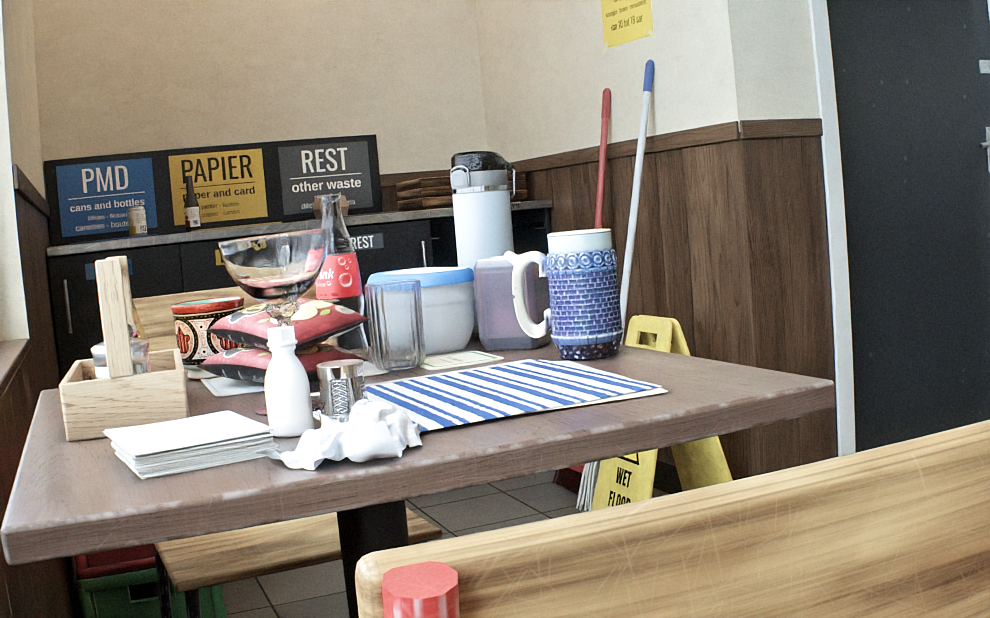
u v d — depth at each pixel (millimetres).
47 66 3484
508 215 1401
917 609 341
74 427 899
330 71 3908
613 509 295
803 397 871
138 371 940
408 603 254
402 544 1071
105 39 3562
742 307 2693
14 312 1872
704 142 2744
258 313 1139
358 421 775
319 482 706
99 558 1935
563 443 779
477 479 752
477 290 1279
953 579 345
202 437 783
